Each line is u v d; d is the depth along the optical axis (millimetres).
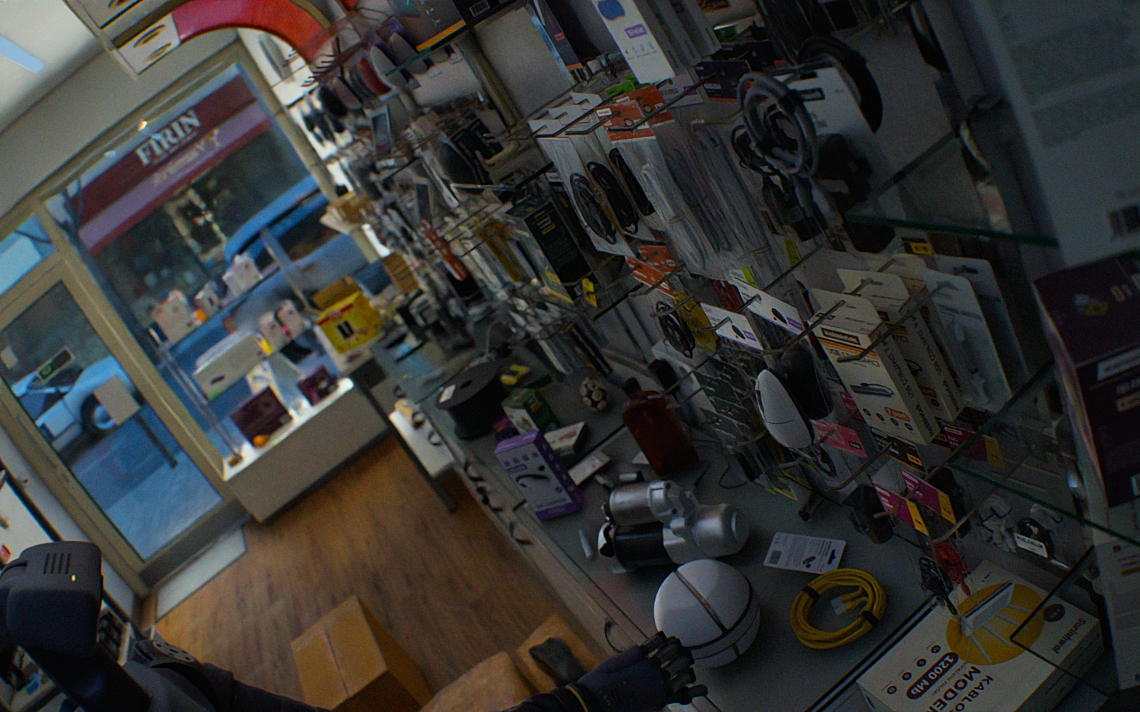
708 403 1869
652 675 1056
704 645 1240
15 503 4695
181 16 2667
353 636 3081
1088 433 575
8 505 4577
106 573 5455
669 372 1779
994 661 969
